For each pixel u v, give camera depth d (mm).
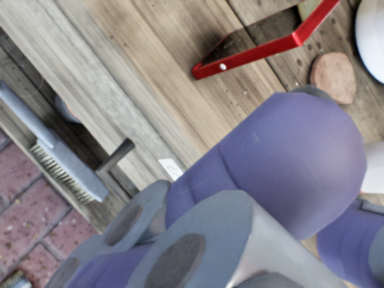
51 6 316
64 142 855
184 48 301
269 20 275
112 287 58
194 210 55
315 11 233
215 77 313
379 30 366
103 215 948
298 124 61
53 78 397
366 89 398
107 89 348
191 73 303
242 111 323
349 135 62
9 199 1077
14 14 360
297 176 60
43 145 834
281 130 61
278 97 66
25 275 1083
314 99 65
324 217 63
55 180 900
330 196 61
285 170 60
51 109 906
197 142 301
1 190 1069
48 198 1126
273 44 237
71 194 915
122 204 971
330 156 60
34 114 819
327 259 114
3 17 377
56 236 1129
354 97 388
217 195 53
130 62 281
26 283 1074
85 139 939
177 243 51
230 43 291
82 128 937
